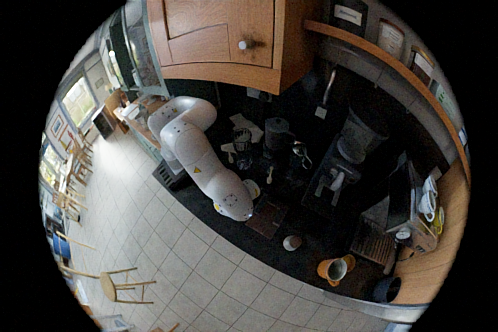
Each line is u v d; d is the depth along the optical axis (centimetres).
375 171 58.1
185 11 14.2
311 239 49.9
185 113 31.3
